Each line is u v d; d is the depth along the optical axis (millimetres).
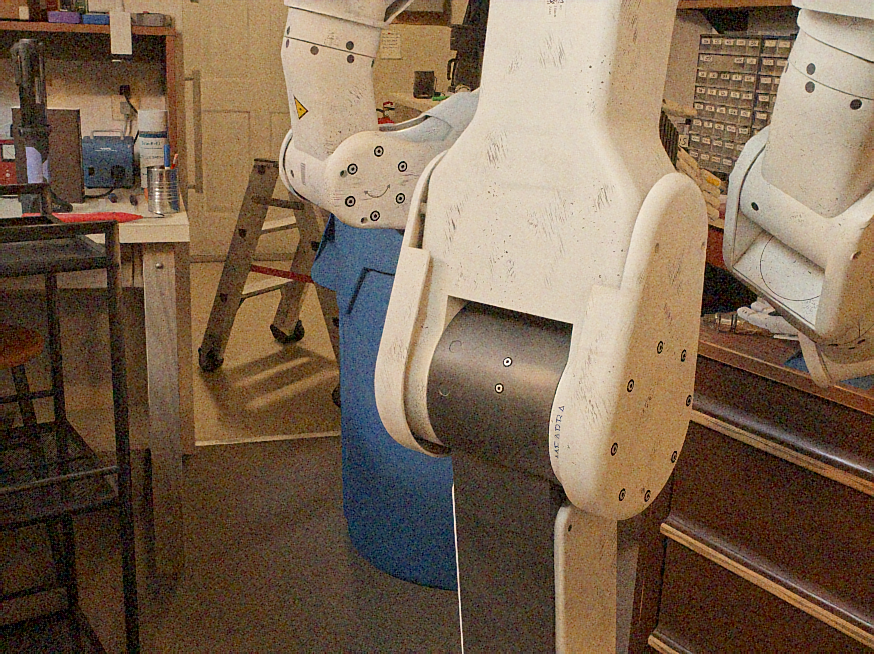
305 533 2506
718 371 1417
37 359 2756
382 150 936
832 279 778
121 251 2114
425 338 830
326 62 904
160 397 2183
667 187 724
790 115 730
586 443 722
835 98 694
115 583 2250
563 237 751
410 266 825
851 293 789
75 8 2458
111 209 2198
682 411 816
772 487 1366
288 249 5412
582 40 729
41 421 2616
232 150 5195
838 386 1237
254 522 2551
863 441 1244
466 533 873
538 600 846
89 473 1515
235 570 2324
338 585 2278
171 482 2242
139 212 2176
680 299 769
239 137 5187
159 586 2245
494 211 786
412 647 2060
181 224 2067
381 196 952
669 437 805
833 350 966
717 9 2806
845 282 775
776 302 860
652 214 713
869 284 800
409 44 5290
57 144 2204
